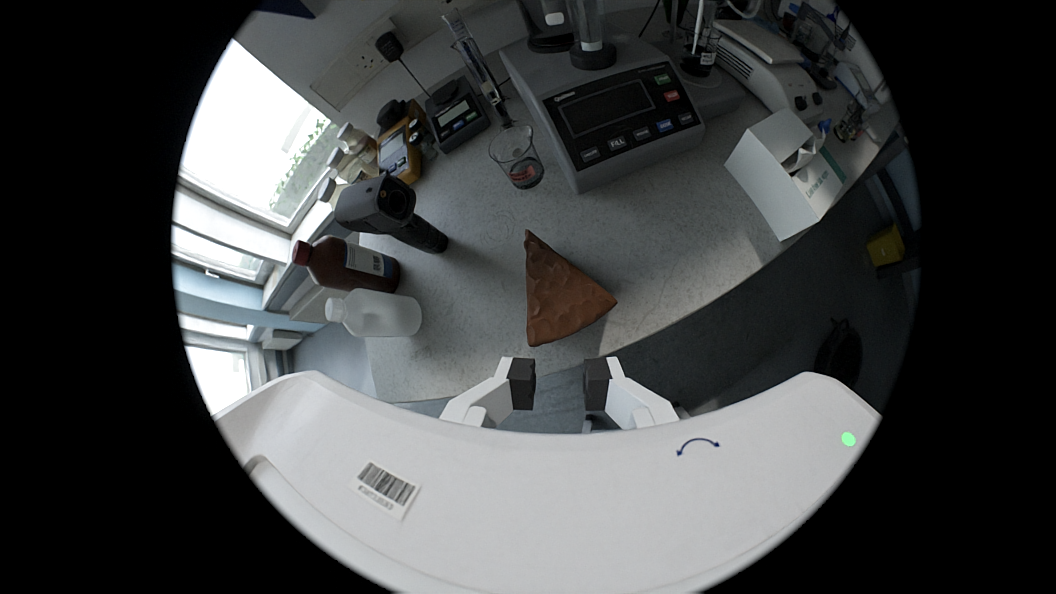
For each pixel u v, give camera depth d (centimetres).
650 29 36.6
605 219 25.9
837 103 18.2
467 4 30.0
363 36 25.7
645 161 24.4
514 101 36.7
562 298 18.1
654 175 25.9
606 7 41.8
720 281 20.4
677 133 22.1
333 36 23.0
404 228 21.0
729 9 22.1
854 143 15.5
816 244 78.0
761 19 29.2
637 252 23.9
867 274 53.5
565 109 22.2
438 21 31.6
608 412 7.2
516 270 26.9
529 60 25.3
